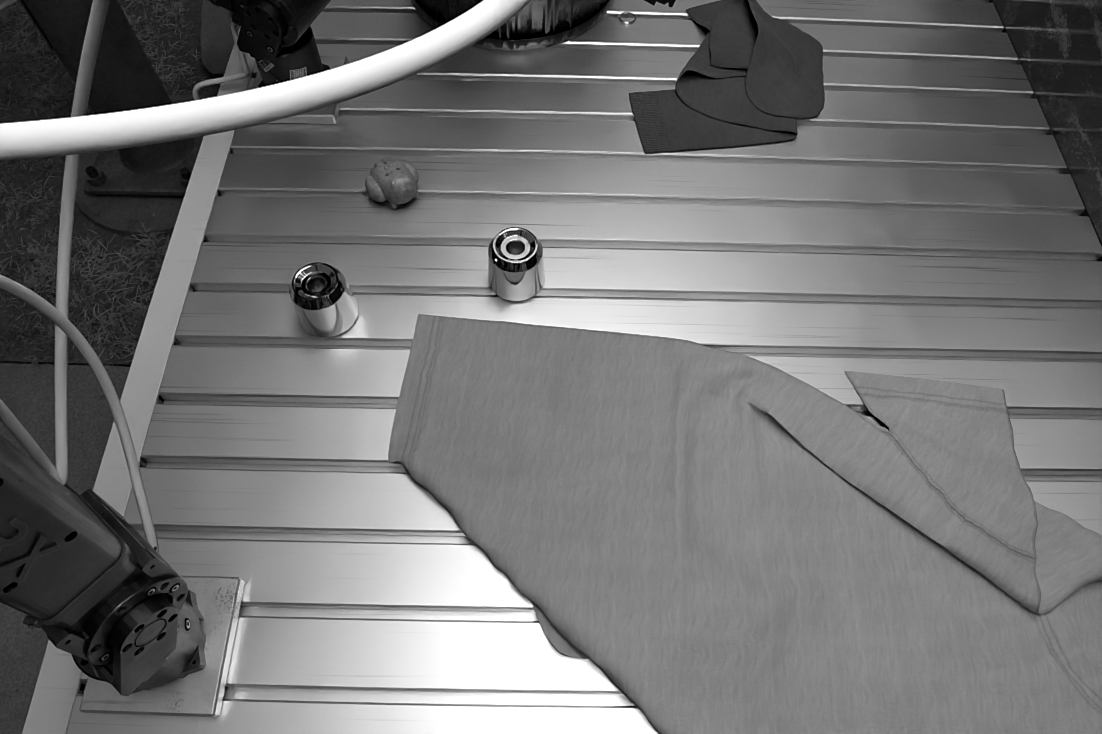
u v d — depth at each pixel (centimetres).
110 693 47.7
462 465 56.1
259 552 53.6
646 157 73.3
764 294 65.4
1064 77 74.0
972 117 76.5
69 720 48.0
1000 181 72.3
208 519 54.6
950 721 48.8
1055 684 50.0
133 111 11.4
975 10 85.2
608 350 61.9
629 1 84.2
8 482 27.6
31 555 30.7
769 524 55.1
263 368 60.7
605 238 67.8
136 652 40.2
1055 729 48.6
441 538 55.6
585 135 73.9
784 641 50.7
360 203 69.2
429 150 72.8
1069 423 59.8
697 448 57.7
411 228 67.9
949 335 63.6
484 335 62.4
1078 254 68.5
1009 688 49.8
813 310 64.5
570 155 73.2
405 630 51.2
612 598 50.8
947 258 67.6
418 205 69.2
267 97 12.0
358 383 60.3
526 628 51.4
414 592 52.5
